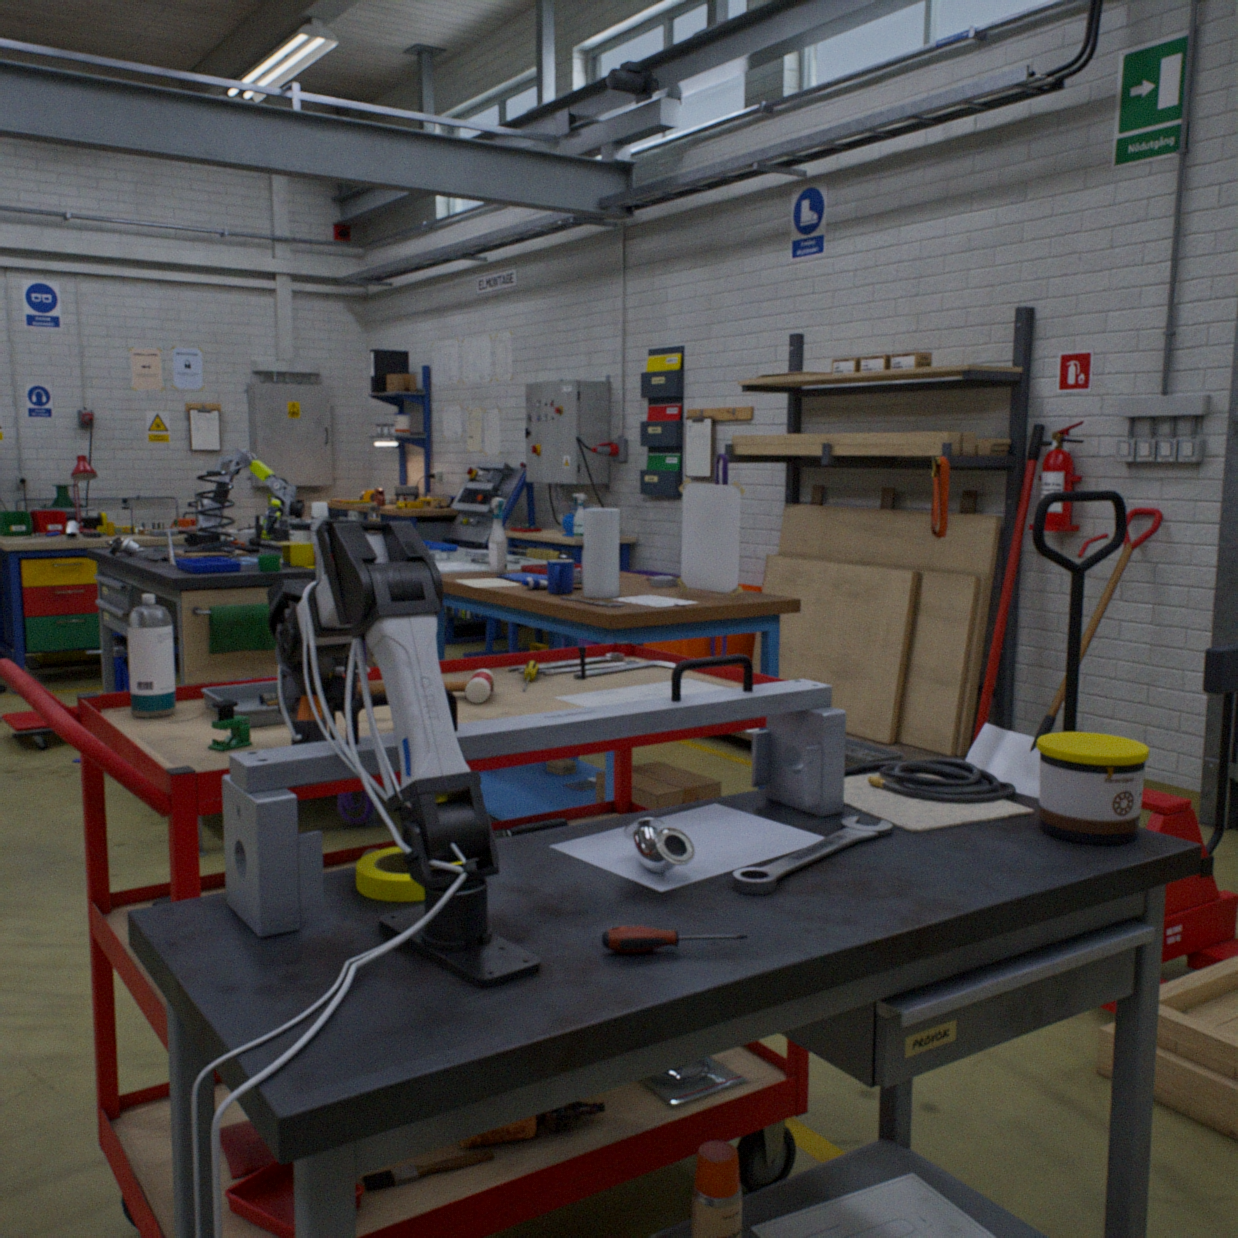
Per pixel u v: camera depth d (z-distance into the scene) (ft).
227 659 12.955
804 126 18.993
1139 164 14.457
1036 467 15.908
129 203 30.100
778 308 19.767
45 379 29.529
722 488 11.500
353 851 7.406
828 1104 8.146
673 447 22.363
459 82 28.154
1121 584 15.016
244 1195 5.998
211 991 3.746
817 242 18.914
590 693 6.980
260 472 14.863
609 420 23.982
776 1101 6.964
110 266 29.826
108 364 30.248
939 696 16.399
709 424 21.237
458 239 28.768
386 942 4.114
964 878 4.760
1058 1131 7.861
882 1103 6.585
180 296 30.981
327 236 32.843
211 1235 4.497
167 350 30.958
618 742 6.070
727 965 3.941
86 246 29.299
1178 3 13.956
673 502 22.495
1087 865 4.923
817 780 5.489
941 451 15.479
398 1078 3.231
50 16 26.209
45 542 21.481
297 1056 3.348
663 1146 6.540
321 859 4.229
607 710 5.035
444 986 3.779
